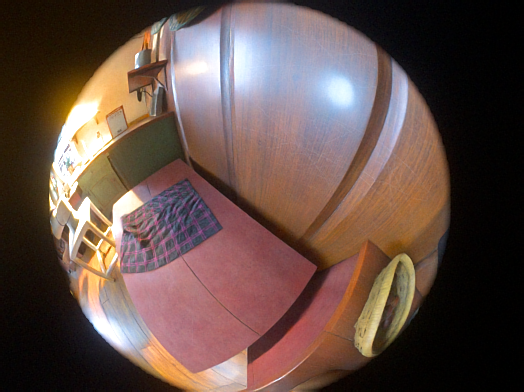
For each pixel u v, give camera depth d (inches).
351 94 3.15
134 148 15.55
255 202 15.78
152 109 20.85
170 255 10.86
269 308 8.15
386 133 2.97
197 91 10.22
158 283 8.62
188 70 8.37
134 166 17.35
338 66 2.40
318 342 2.76
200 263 10.77
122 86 16.44
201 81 8.78
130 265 8.95
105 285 15.71
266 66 4.82
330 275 10.07
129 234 11.57
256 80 6.03
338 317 3.53
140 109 34.73
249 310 8.05
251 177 13.38
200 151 18.66
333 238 9.58
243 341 5.84
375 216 5.55
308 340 3.98
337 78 3.02
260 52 4.08
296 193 10.19
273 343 6.32
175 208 14.94
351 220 7.33
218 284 9.57
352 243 8.08
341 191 7.15
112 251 26.94
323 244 10.98
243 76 6.27
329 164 6.69
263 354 5.10
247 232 13.24
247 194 16.04
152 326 4.96
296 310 9.98
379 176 4.39
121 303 14.86
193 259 10.96
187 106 13.44
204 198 16.23
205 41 4.25
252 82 6.31
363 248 6.44
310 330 4.98
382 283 3.14
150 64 6.43
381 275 3.82
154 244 11.38
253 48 3.97
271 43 3.16
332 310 5.21
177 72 9.53
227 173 16.55
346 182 6.53
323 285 9.77
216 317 7.39
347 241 8.44
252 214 18.33
